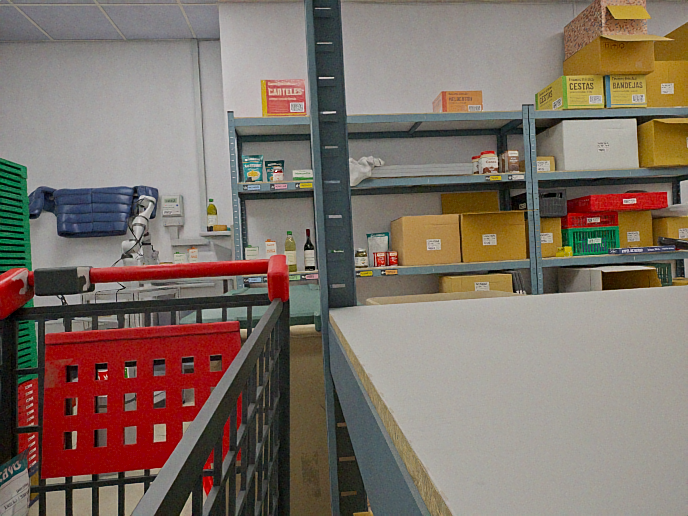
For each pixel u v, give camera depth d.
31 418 2.024
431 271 3.264
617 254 3.397
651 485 0.102
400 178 3.244
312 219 3.639
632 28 3.336
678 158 3.375
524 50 3.806
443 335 0.302
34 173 4.031
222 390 0.407
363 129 3.575
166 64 4.138
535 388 0.178
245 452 0.515
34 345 2.073
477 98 3.369
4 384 0.817
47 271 0.848
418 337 0.300
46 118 4.041
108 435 0.817
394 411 0.160
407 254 3.259
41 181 4.036
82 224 3.935
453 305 0.469
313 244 3.639
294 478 1.261
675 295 0.453
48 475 0.798
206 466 2.041
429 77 3.730
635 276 3.373
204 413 0.360
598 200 3.426
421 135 3.706
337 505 0.476
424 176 3.262
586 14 3.481
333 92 0.514
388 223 3.696
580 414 0.148
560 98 3.377
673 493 0.099
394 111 3.702
